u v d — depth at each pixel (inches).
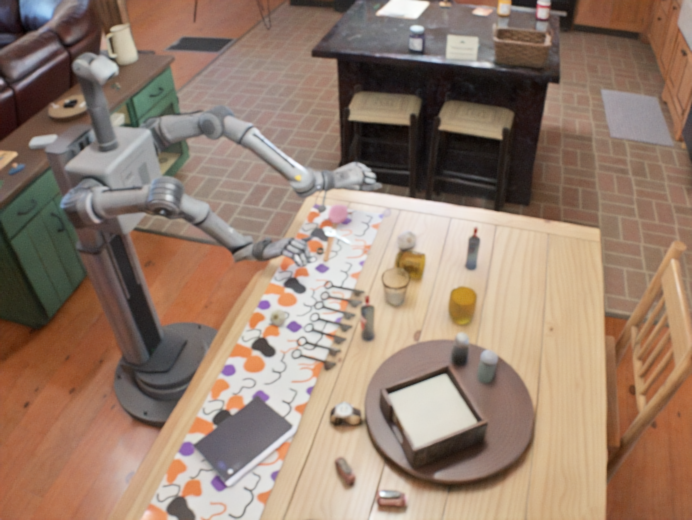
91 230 74.18
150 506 49.22
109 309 83.44
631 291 109.04
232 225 128.40
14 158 96.84
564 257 72.60
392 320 65.64
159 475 51.71
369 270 71.96
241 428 54.69
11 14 155.31
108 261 78.24
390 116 111.82
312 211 81.15
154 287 114.22
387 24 118.81
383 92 123.50
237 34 219.84
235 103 173.71
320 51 108.67
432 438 49.98
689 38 142.64
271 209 132.35
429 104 122.17
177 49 211.25
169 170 136.49
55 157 66.59
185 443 54.18
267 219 129.60
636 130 155.82
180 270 117.79
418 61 104.34
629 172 140.23
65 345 103.08
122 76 120.92
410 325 64.98
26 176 91.96
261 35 217.58
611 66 190.13
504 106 117.27
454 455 51.03
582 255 72.77
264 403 56.84
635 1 198.23
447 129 109.04
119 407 92.74
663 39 175.69
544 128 157.23
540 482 50.06
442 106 121.57
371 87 123.51
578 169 141.50
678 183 136.35
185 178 143.47
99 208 60.99
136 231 128.06
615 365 74.12
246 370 60.74
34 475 82.92
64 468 84.01
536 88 112.64
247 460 52.13
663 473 80.13
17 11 155.73
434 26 117.40
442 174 129.96
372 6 128.34
